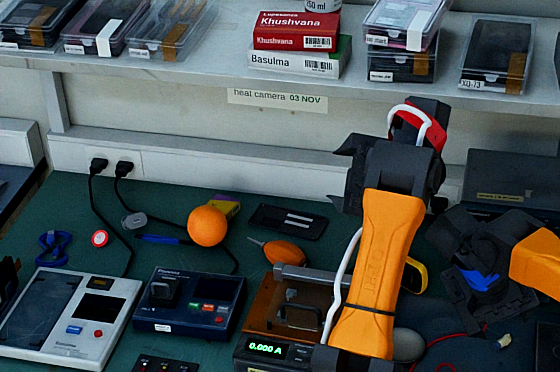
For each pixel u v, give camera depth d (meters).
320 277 1.580
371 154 1.062
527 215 1.229
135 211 1.879
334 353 1.015
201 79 1.503
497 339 1.566
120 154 1.936
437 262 1.728
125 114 1.946
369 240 1.040
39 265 1.764
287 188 1.886
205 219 1.737
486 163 1.636
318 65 1.458
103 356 1.543
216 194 1.924
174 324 1.585
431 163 1.054
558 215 1.513
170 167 1.929
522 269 1.186
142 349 1.585
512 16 1.606
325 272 1.590
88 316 1.616
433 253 1.749
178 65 1.520
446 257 1.305
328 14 1.499
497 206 1.537
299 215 1.854
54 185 1.973
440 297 1.651
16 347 1.566
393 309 1.050
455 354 1.543
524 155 1.650
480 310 1.357
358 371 1.066
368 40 1.433
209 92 1.862
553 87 1.416
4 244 1.824
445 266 1.719
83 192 1.949
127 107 1.935
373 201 1.048
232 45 1.567
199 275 1.677
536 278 1.180
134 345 1.593
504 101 1.394
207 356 1.566
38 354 1.553
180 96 1.885
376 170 1.055
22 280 1.738
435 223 1.306
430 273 1.705
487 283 1.263
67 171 2.012
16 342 1.571
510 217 1.228
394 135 1.117
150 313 1.605
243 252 1.775
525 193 1.563
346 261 1.057
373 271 1.029
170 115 1.919
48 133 1.968
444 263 1.725
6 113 2.025
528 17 1.600
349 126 1.828
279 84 1.473
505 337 1.546
